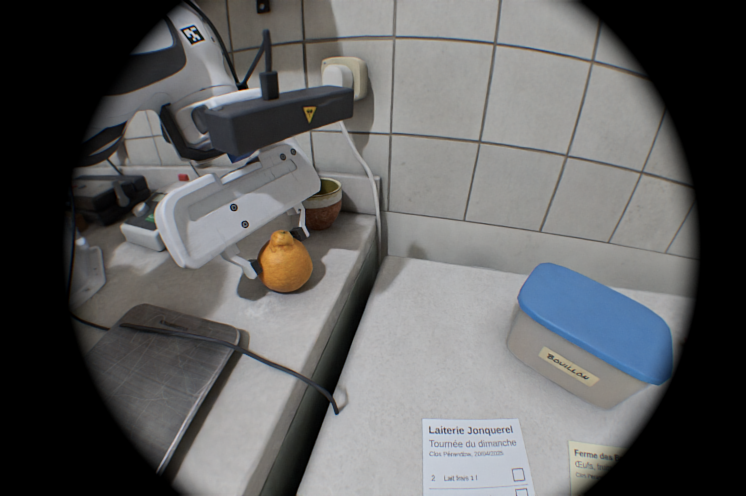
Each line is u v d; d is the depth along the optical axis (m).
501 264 0.528
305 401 0.255
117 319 0.262
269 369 0.234
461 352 0.312
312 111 0.179
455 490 0.187
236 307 0.297
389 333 0.335
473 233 0.503
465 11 0.302
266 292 0.321
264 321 0.283
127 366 0.197
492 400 0.258
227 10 0.351
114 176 0.532
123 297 0.294
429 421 0.241
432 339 0.328
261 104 0.146
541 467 0.196
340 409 0.251
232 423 0.187
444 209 0.488
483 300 0.388
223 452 0.167
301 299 0.314
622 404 0.236
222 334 0.243
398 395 0.266
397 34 0.339
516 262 0.517
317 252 0.397
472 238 0.509
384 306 0.375
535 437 0.221
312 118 0.183
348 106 0.213
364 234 0.445
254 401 0.206
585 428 0.221
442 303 0.382
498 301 0.386
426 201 0.487
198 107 0.182
